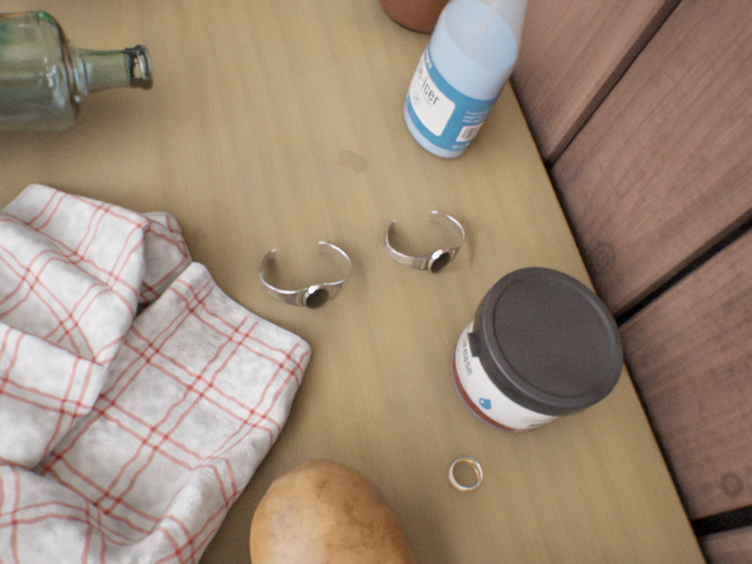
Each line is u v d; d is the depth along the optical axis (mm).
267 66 533
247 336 412
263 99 515
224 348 404
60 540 301
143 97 486
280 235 460
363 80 553
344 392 416
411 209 501
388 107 546
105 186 443
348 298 450
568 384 380
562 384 379
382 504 330
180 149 473
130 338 371
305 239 463
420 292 467
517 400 379
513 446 428
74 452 357
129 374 382
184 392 385
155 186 453
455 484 402
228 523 363
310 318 435
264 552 313
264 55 538
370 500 326
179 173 463
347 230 476
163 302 381
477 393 411
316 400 409
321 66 549
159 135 474
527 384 372
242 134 494
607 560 408
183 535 318
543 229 525
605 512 423
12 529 299
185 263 406
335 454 396
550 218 533
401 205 500
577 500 422
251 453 359
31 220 410
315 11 579
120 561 302
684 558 422
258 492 374
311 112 522
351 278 458
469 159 541
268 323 420
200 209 453
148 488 357
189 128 484
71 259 393
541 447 433
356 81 551
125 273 369
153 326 379
